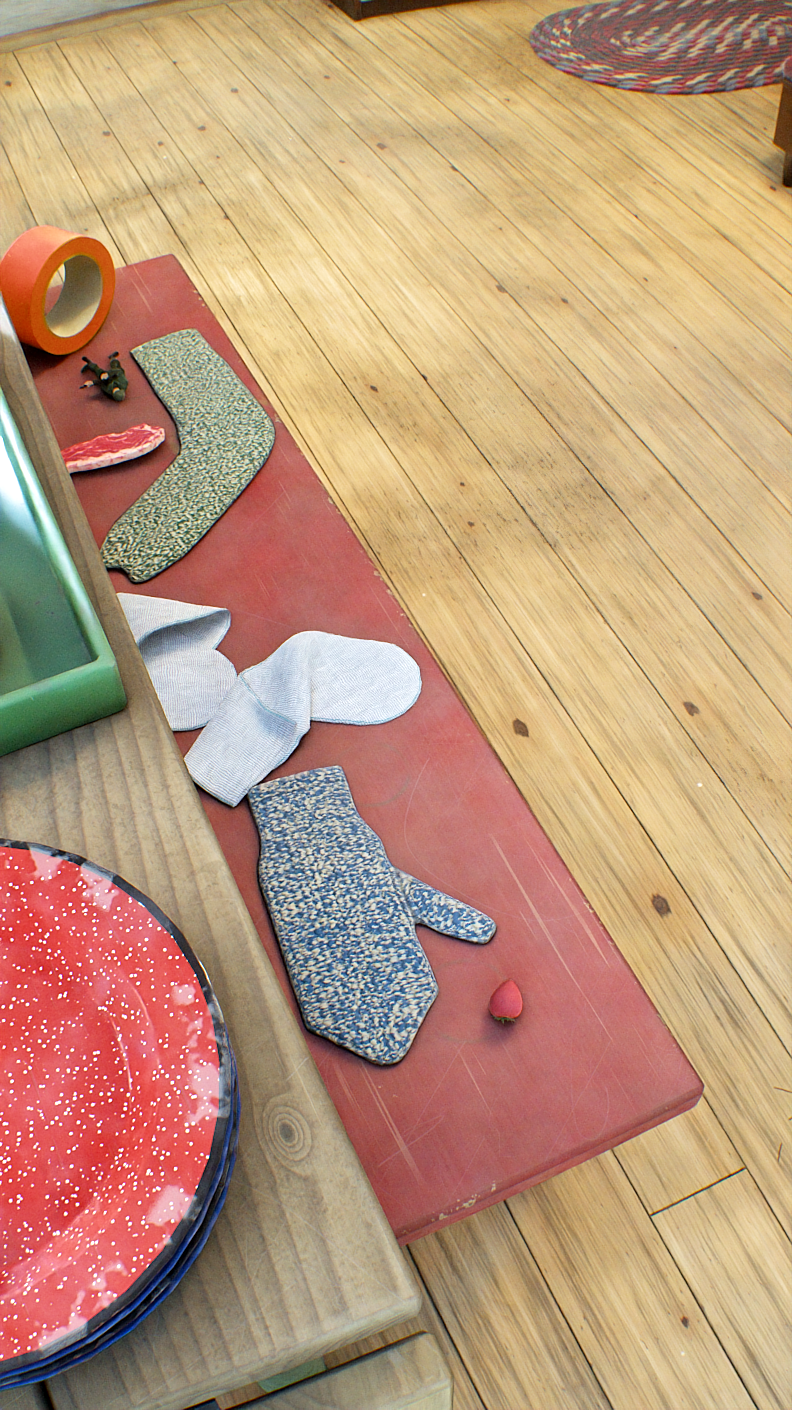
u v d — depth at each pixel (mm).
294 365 2123
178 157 2614
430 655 1128
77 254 1340
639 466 1961
